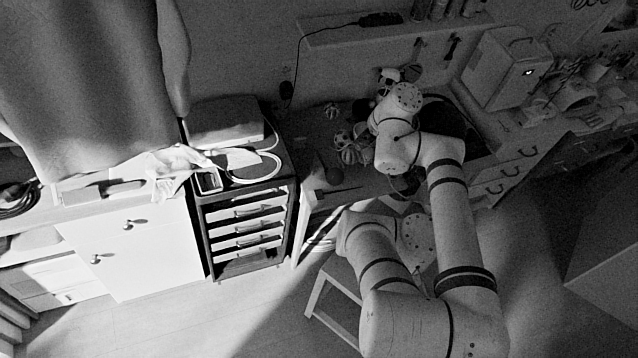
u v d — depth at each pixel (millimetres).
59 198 1251
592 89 1980
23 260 1420
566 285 2321
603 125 1945
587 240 2381
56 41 830
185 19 1256
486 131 1836
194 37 1317
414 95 1219
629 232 1995
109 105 1022
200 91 1507
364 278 1007
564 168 2135
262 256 2049
